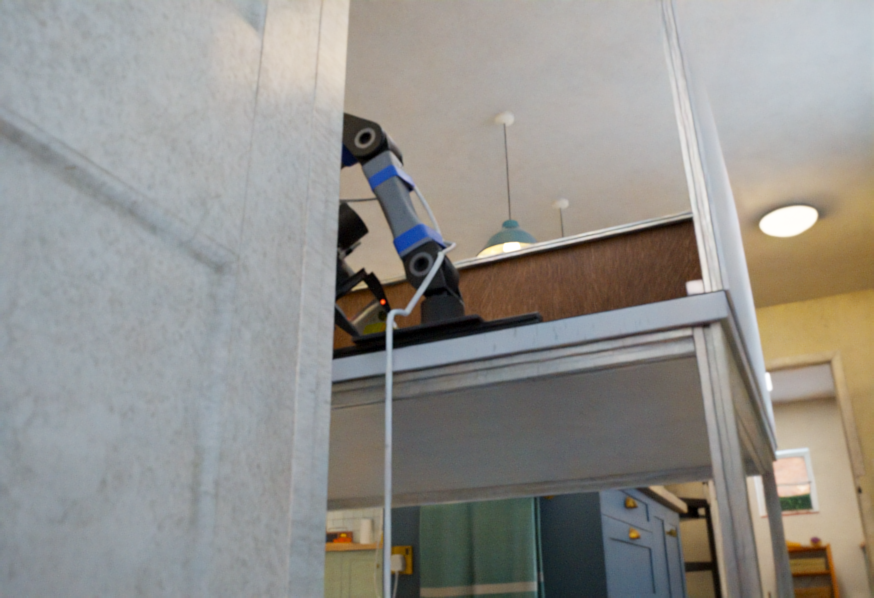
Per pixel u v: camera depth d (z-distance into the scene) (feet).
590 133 11.103
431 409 3.802
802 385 24.726
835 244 14.733
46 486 1.553
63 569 1.554
